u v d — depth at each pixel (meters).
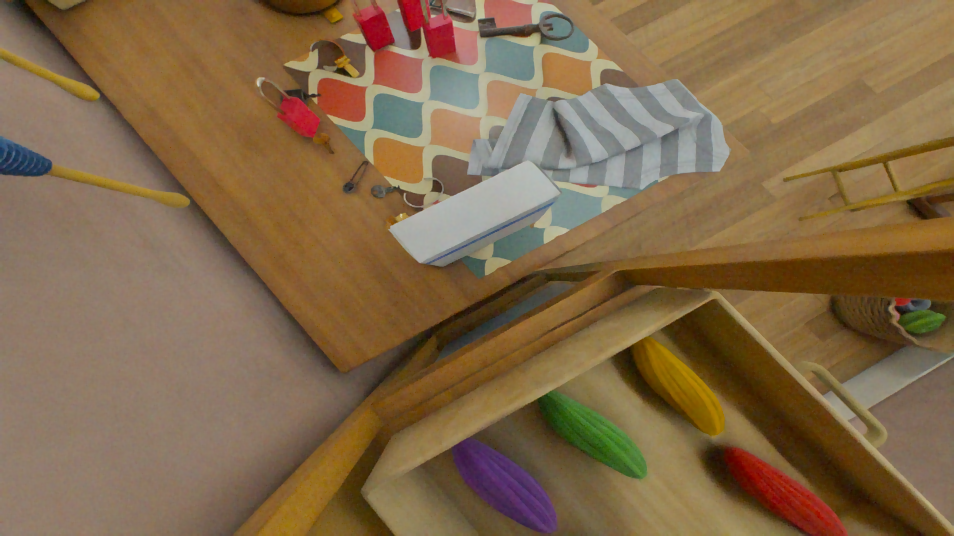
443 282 0.345
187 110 0.368
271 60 0.374
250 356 0.277
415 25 0.369
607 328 0.256
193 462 0.184
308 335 0.370
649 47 1.240
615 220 0.352
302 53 0.375
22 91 0.294
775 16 1.252
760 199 1.173
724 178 1.182
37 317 0.176
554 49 0.373
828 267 0.120
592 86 0.368
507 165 0.345
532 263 0.347
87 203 0.259
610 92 0.365
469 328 0.664
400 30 0.376
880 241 0.109
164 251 0.287
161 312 0.239
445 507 0.258
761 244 0.166
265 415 0.245
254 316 0.319
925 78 1.222
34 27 0.389
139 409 0.182
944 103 1.211
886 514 0.253
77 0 0.377
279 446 0.235
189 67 0.373
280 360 0.302
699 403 0.234
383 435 0.281
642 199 0.355
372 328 0.340
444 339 0.662
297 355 0.328
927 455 0.794
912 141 1.195
